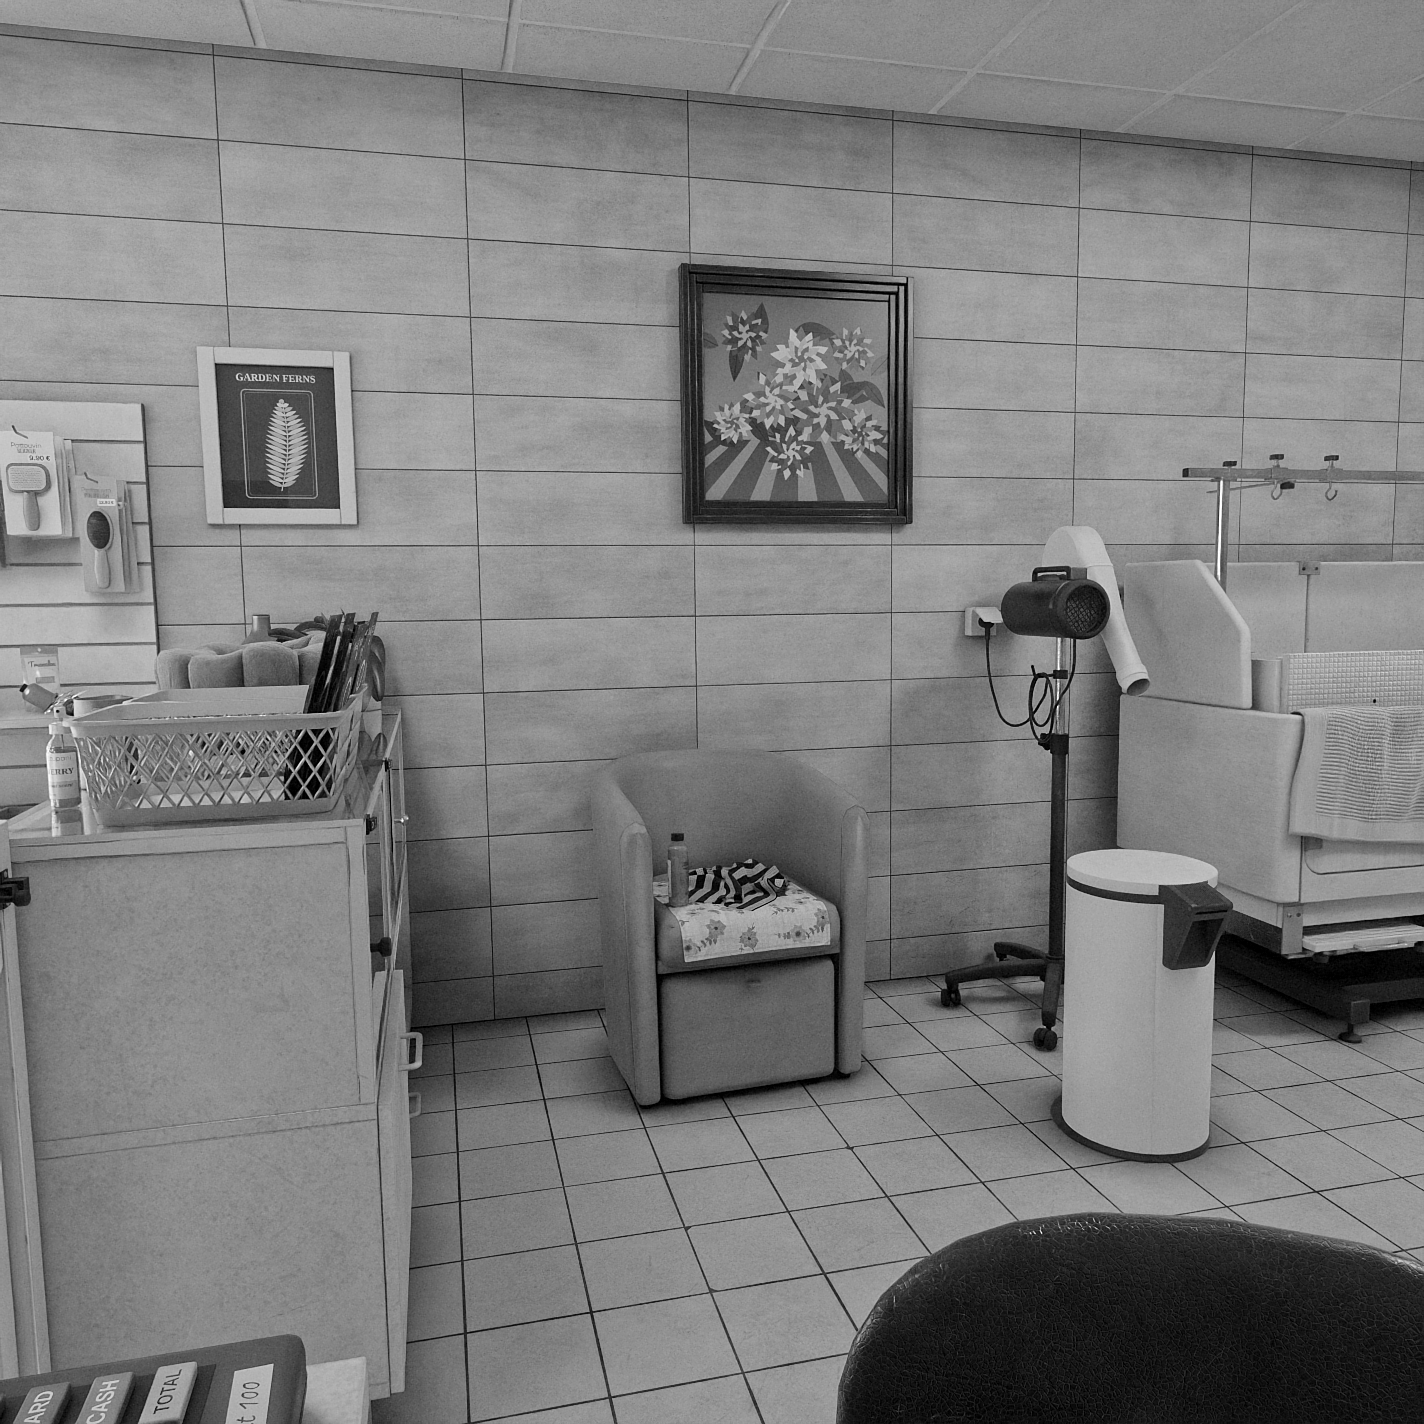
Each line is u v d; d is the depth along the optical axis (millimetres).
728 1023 2593
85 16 2590
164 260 2756
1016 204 3280
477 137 2904
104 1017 1371
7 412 2687
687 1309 1852
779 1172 2289
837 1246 2026
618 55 2809
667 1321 1822
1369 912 2899
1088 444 3411
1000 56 2842
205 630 2861
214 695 1869
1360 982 3025
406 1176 1820
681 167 3037
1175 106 3148
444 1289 1915
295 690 1900
